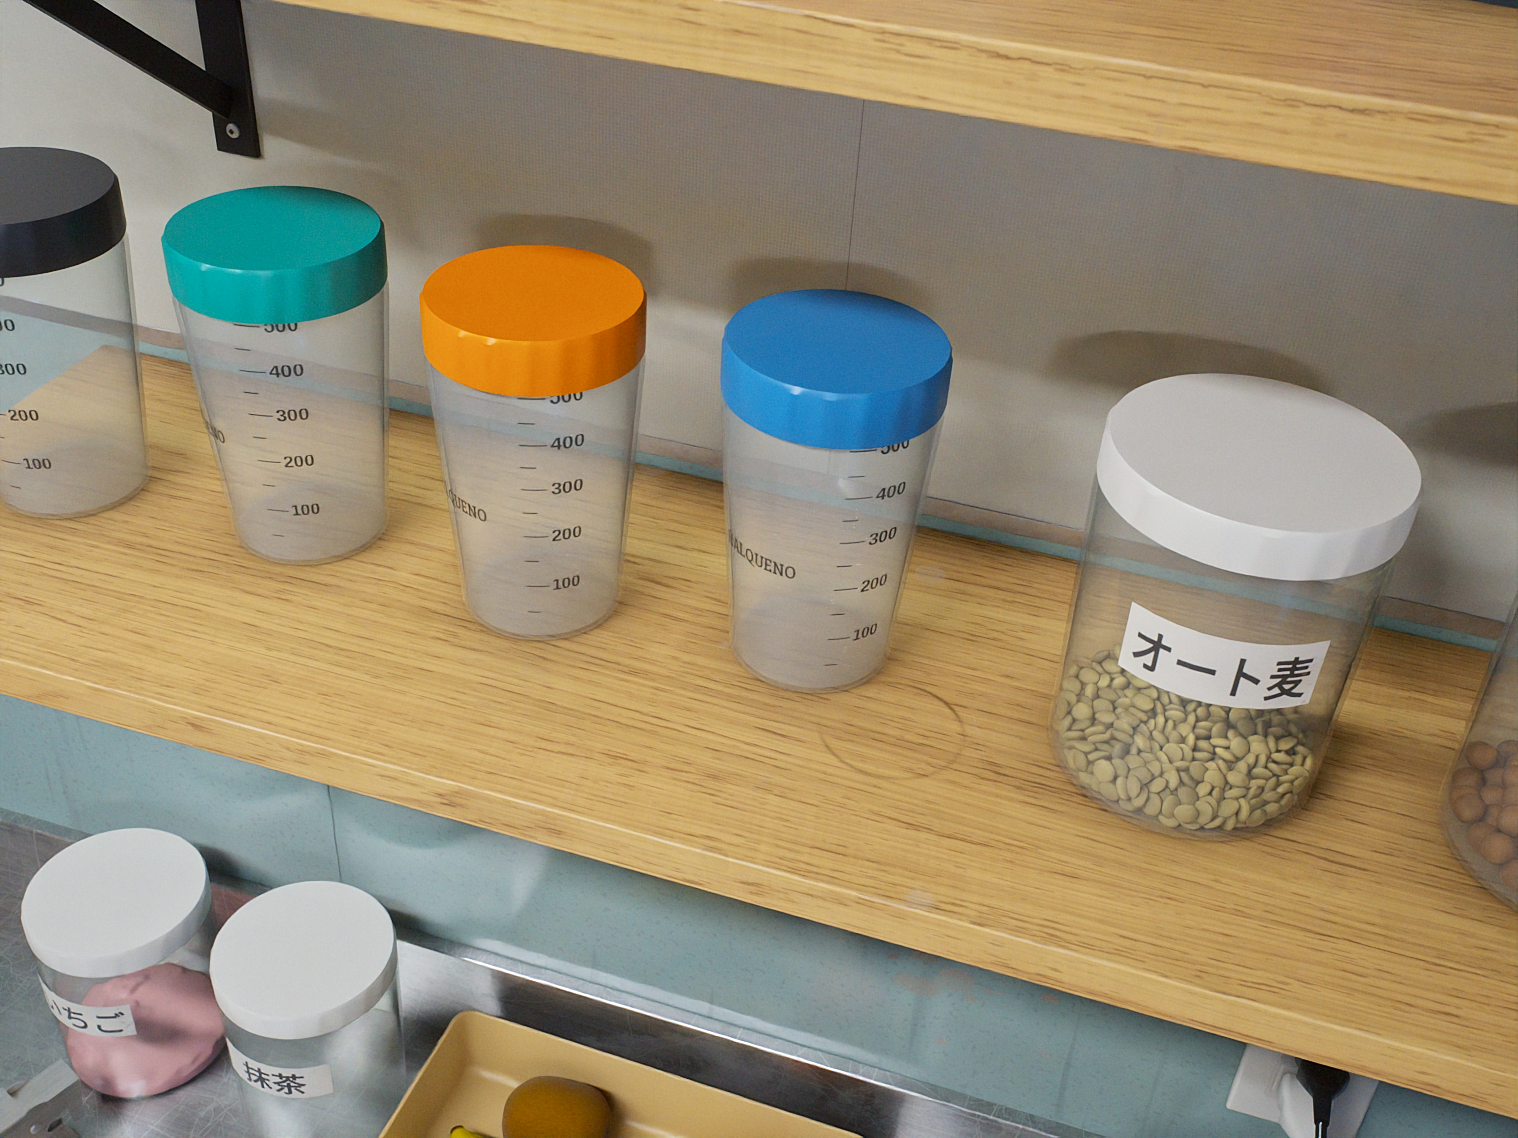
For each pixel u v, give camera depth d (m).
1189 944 0.551
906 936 0.565
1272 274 0.640
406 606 0.680
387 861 1.020
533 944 1.021
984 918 0.555
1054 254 0.663
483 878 1.000
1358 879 0.581
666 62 0.414
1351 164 0.376
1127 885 0.572
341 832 1.019
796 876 0.566
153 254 0.809
